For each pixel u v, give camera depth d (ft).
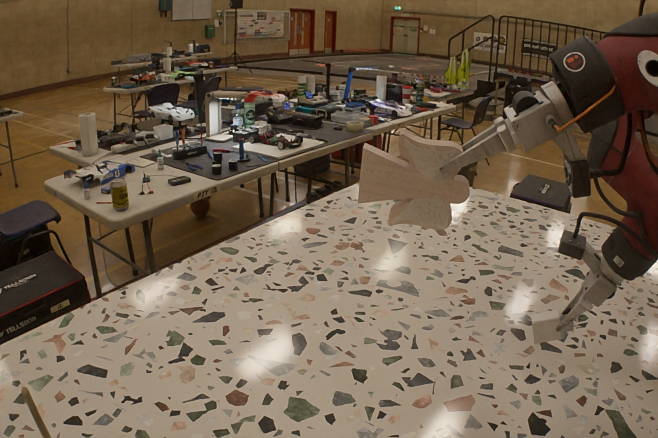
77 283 5.415
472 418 2.149
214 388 2.298
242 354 2.573
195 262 3.521
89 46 40.276
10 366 2.195
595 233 4.294
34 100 31.921
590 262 2.218
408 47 82.985
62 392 2.101
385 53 78.888
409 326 2.885
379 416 2.176
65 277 5.408
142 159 7.402
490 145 1.602
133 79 16.840
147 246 5.977
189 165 7.041
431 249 3.878
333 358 2.584
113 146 7.813
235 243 3.849
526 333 2.805
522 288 3.320
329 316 2.963
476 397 2.290
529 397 2.266
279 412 2.177
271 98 13.239
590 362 2.499
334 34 73.205
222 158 6.979
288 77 39.360
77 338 2.539
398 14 81.218
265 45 61.157
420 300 3.163
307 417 2.156
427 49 80.452
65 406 2.013
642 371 2.368
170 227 10.839
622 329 2.791
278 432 2.054
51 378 2.181
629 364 2.444
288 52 65.279
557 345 2.675
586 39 1.326
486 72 57.408
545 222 4.505
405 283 3.367
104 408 2.055
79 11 37.939
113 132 9.252
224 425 2.066
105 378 2.260
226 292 3.162
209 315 2.901
